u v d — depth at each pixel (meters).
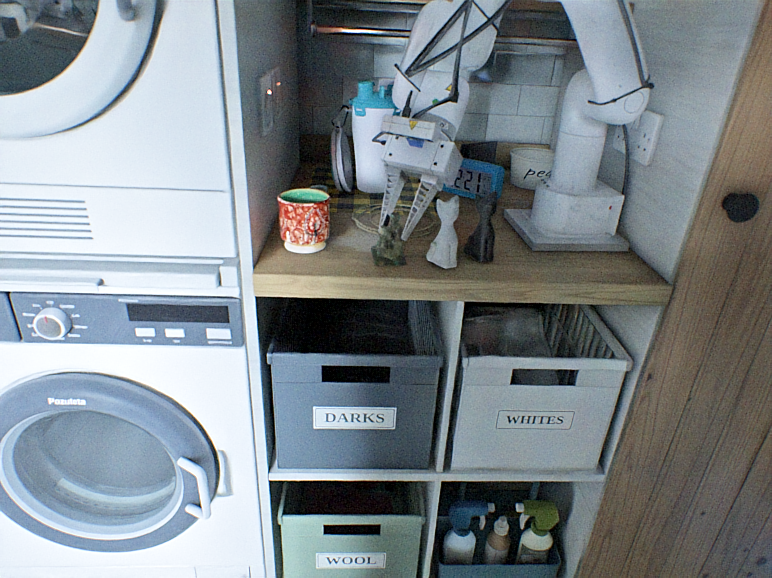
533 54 1.324
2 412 0.944
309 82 1.332
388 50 1.306
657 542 1.128
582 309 1.144
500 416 0.995
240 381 0.991
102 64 0.697
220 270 0.881
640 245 0.952
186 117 0.769
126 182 0.808
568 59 1.310
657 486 1.051
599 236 0.972
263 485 1.031
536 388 0.969
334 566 1.170
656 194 0.905
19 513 1.059
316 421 0.982
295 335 1.243
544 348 1.286
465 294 0.837
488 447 1.030
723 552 1.152
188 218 0.840
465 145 1.297
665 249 0.874
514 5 0.984
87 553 1.186
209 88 0.752
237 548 1.199
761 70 0.701
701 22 0.796
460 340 0.974
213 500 1.128
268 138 0.930
